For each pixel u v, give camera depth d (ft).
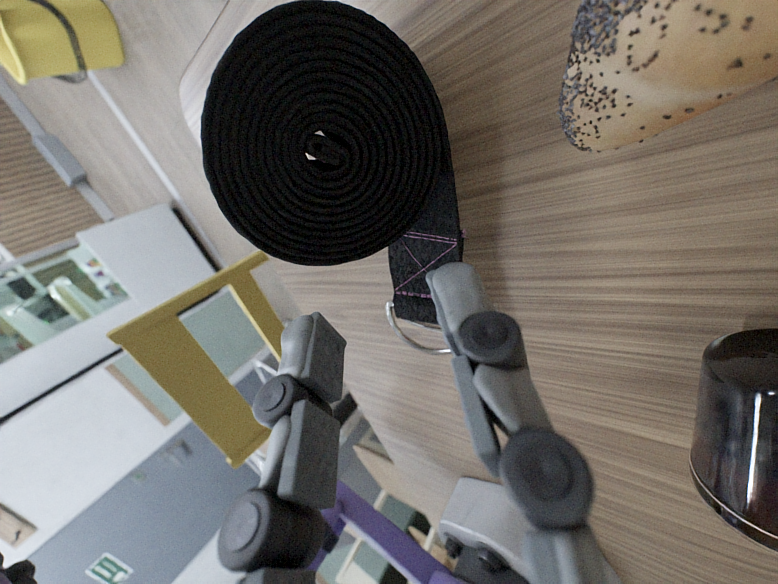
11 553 5.350
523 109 0.378
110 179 9.304
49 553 5.692
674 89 0.220
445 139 0.379
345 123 0.331
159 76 5.011
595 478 0.681
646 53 0.212
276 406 0.247
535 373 0.609
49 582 5.678
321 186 0.353
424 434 1.049
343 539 6.358
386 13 0.405
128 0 4.421
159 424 6.842
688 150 0.320
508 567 0.844
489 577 0.840
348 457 7.164
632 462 0.595
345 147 0.377
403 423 1.096
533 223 0.448
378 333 0.855
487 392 0.192
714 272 0.363
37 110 9.466
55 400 5.746
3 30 3.960
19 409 5.896
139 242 6.993
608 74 0.235
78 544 5.965
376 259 0.688
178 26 4.147
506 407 0.184
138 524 6.595
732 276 0.356
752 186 0.309
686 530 0.615
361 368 1.039
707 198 0.332
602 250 0.416
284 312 7.493
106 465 6.237
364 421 8.254
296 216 0.360
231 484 7.907
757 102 0.280
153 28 4.451
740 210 0.323
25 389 5.815
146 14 4.371
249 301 2.194
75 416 5.930
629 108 0.240
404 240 0.511
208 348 7.535
